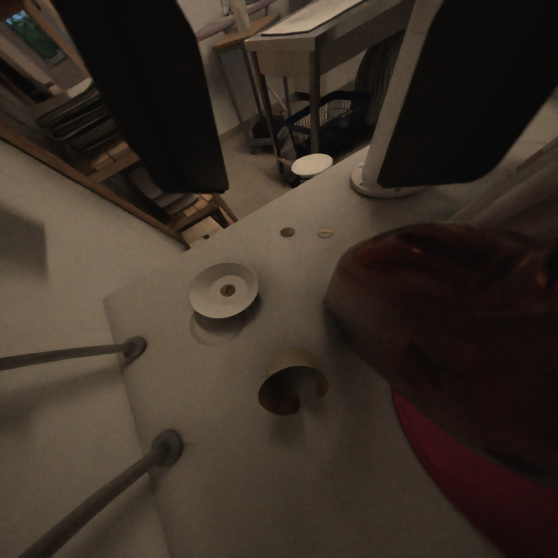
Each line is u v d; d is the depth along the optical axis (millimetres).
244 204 1627
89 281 312
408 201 238
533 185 106
